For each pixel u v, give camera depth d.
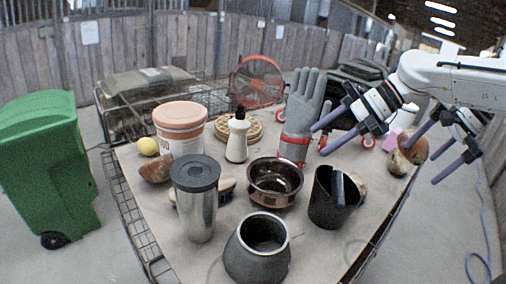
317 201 0.470
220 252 0.417
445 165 2.440
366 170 0.727
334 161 0.751
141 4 5.091
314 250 0.444
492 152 2.398
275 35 4.418
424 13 8.928
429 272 1.138
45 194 0.834
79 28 2.056
